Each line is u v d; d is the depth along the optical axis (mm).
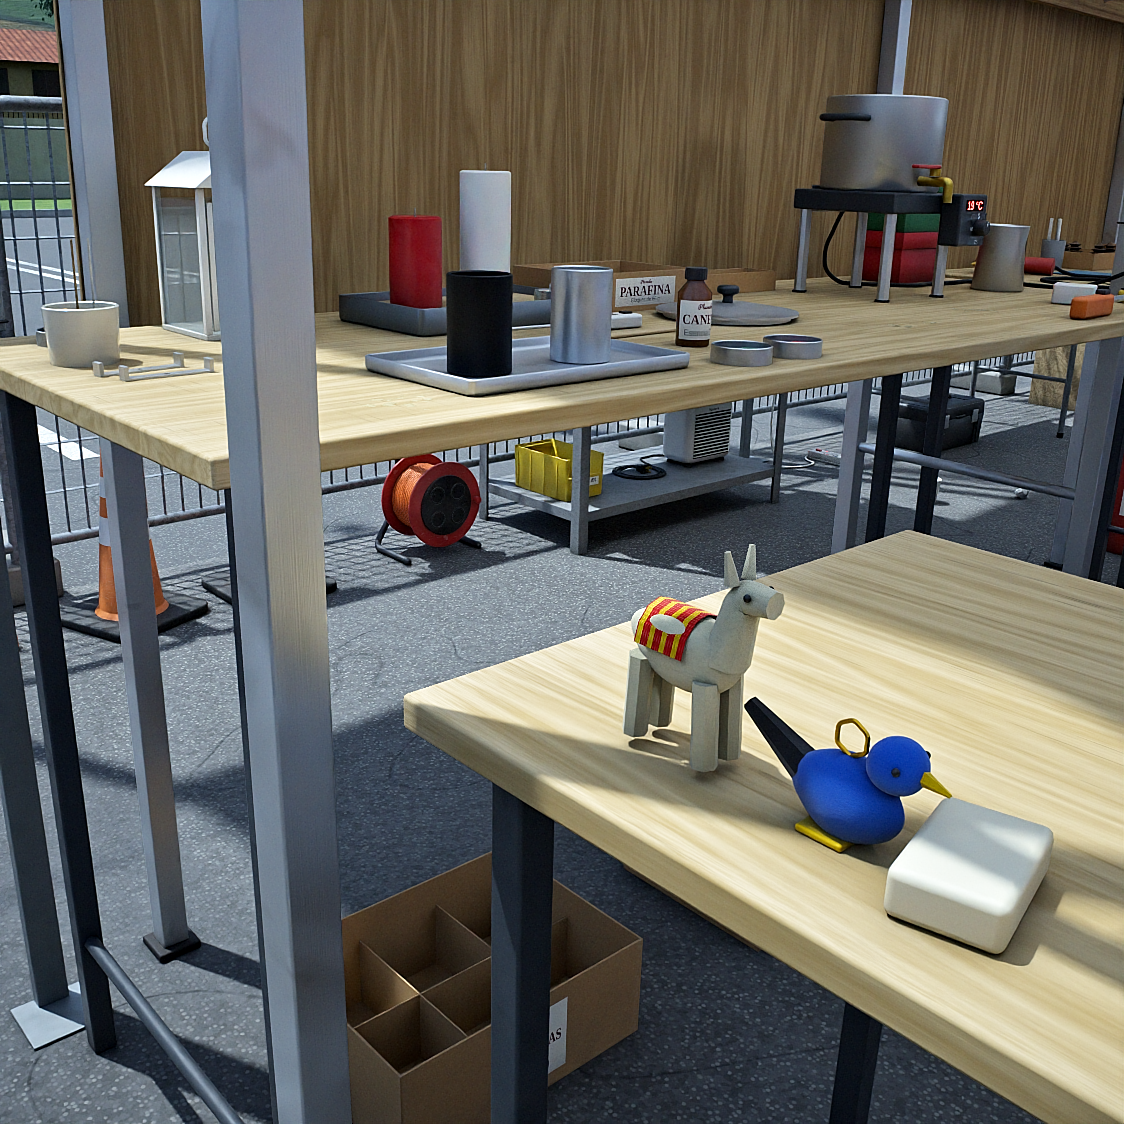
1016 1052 397
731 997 1525
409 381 981
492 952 709
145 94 1301
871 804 498
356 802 1971
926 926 458
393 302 1305
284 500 601
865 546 938
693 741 565
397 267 1286
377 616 2778
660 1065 1405
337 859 687
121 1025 1444
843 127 1664
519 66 1631
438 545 3180
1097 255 2424
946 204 1693
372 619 2759
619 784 567
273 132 545
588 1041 1398
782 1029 1469
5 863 1769
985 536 3511
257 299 562
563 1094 1357
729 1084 1377
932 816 500
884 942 454
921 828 492
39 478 1174
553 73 1674
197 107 1344
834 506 3785
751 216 2040
